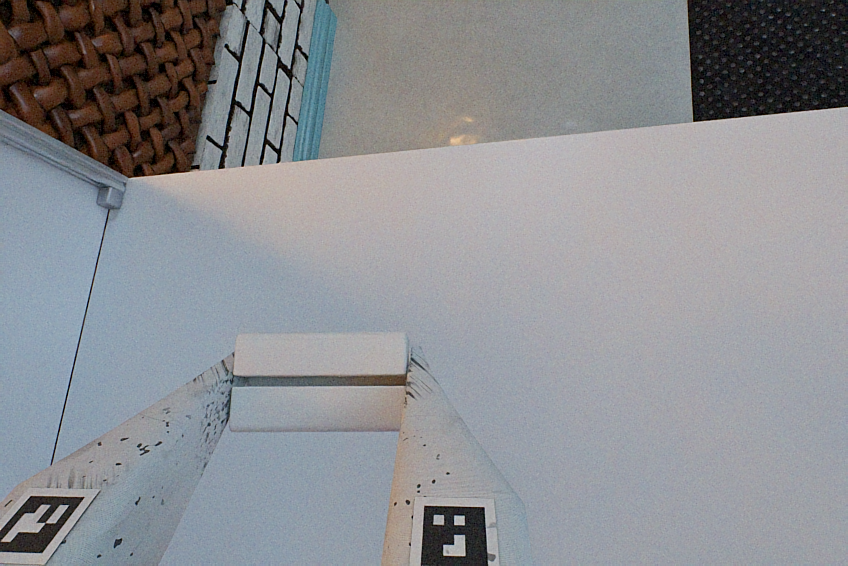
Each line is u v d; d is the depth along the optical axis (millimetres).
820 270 334
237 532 416
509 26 1520
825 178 347
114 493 113
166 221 526
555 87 1424
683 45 1339
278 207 485
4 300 454
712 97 1280
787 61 1245
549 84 1432
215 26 1175
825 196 344
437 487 111
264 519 412
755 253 349
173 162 1063
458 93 1518
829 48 1222
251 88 1314
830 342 323
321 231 463
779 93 1232
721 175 368
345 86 1658
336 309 439
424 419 135
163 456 127
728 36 1305
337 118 1636
